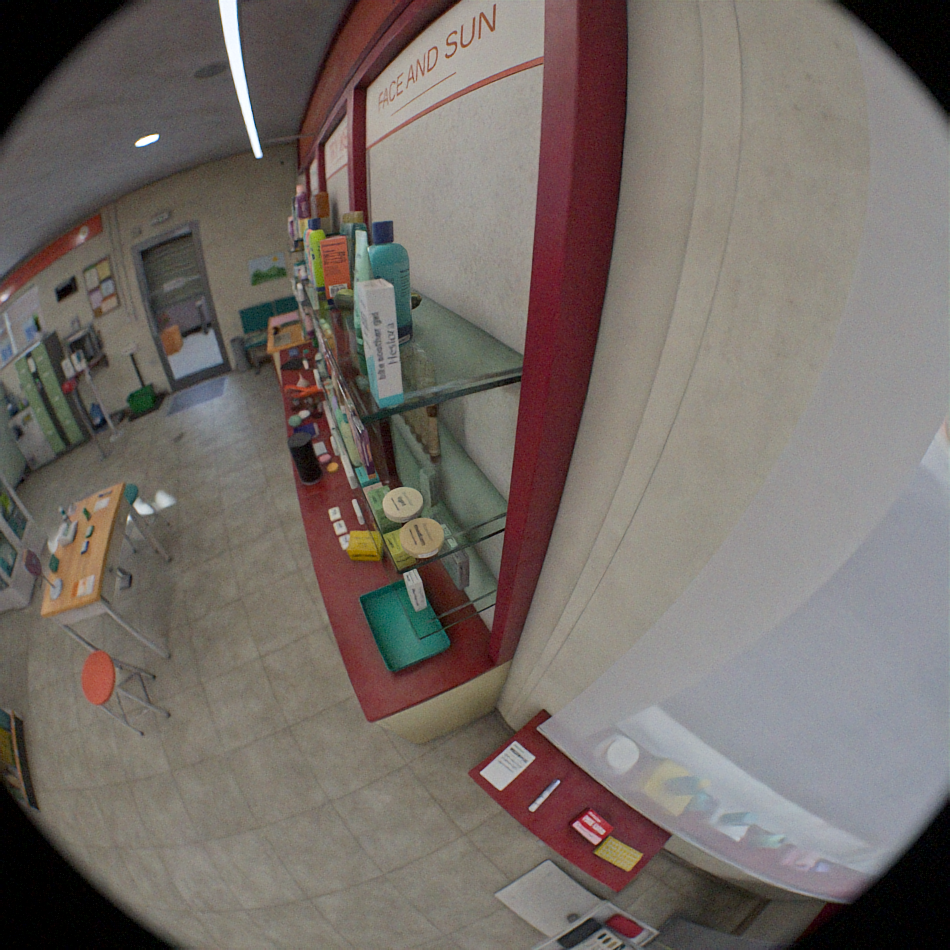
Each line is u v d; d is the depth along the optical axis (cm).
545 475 43.4
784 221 14.4
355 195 77.2
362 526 124.8
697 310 23.2
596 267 28.4
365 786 113.1
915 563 9.9
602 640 51.7
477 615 100.8
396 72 42.0
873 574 13.0
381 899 64.4
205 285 338.7
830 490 15.1
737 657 24.8
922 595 9.2
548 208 25.3
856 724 13.2
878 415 11.2
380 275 35.8
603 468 39.6
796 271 15.6
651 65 14.2
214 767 99.8
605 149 21.1
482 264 43.7
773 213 14.8
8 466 176.0
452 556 69.0
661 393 29.0
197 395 375.5
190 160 205.0
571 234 25.2
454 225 46.3
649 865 74.7
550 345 31.9
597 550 44.3
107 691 78.5
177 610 166.3
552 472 43.8
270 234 349.9
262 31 50.3
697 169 17.4
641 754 45.8
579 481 44.4
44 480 229.9
